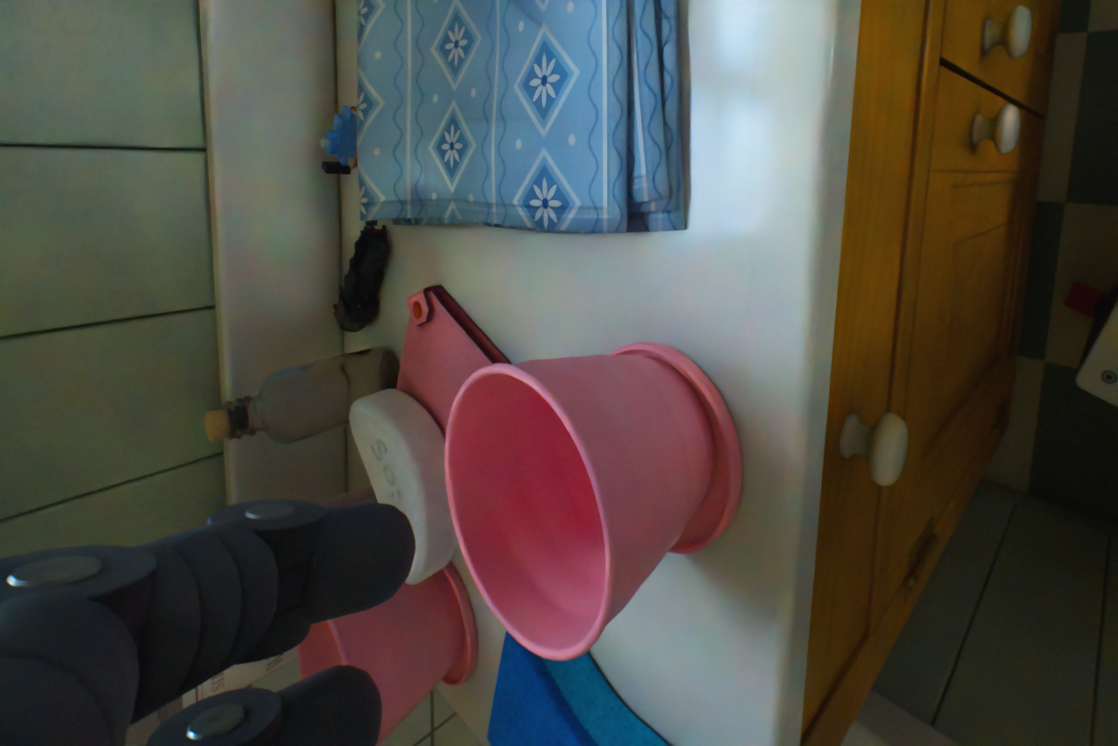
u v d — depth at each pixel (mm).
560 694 241
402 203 310
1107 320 510
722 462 202
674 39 199
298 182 390
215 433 299
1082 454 766
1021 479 815
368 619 299
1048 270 777
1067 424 775
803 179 176
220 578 90
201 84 367
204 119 371
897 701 465
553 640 171
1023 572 619
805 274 179
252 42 361
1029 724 450
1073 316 762
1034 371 795
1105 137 728
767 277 187
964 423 503
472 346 291
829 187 177
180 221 367
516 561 200
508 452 214
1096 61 729
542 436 223
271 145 375
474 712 334
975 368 560
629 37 209
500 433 211
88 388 343
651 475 165
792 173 179
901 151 296
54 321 328
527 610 185
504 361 287
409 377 339
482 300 299
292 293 394
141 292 356
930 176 335
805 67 173
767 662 197
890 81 272
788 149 179
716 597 210
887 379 322
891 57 270
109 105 336
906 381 345
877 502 333
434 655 314
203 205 375
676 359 207
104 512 355
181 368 376
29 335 323
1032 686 483
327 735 103
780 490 189
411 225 345
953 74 348
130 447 361
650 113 205
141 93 346
